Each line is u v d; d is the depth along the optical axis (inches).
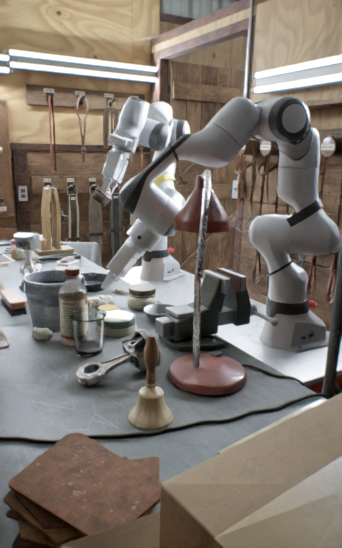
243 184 110.06
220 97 153.68
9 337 46.04
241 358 42.34
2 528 22.80
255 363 41.38
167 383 37.48
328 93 88.39
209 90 150.78
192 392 35.70
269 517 10.98
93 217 146.66
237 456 13.20
